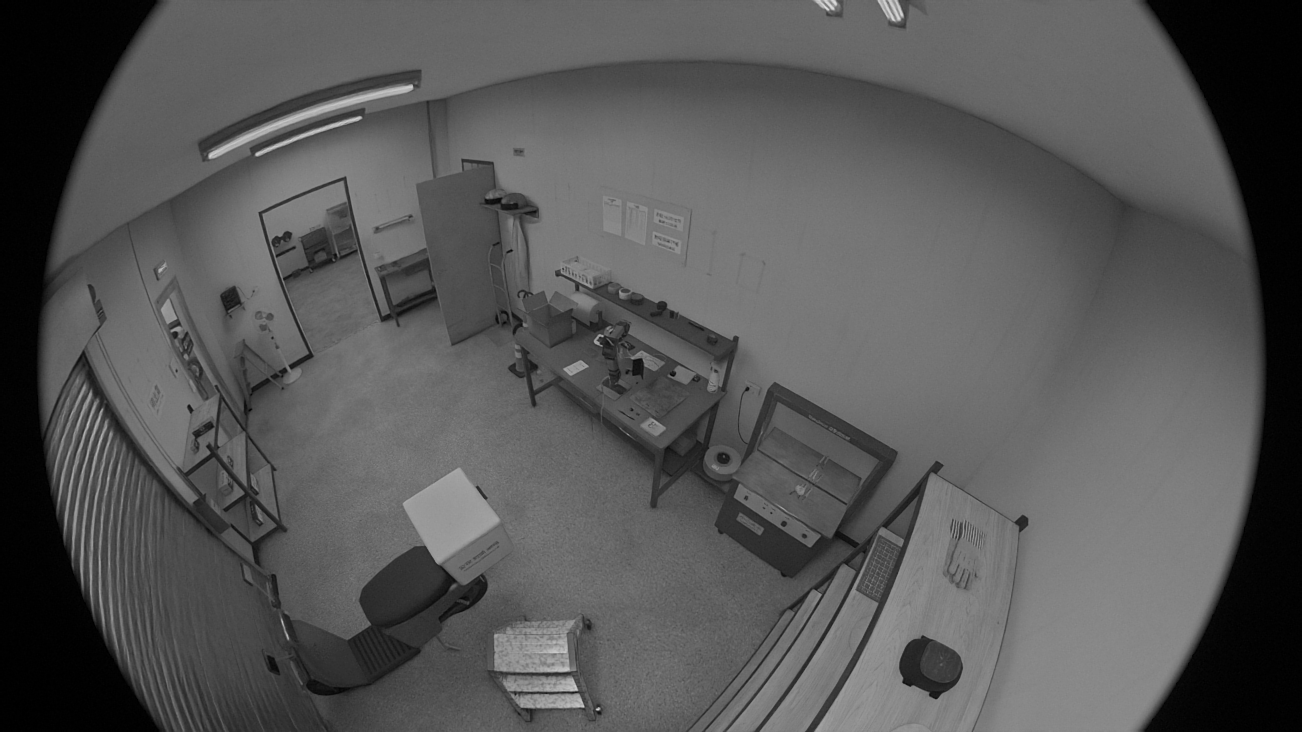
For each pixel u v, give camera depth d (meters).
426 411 3.480
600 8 0.732
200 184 1.684
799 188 1.789
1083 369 0.862
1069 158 0.660
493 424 3.441
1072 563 0.498
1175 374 0.264
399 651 1.512
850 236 1.723
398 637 1.403
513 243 3.867
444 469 2.968
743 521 2.390
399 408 3.467
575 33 1.048
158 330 1.209
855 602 1.096
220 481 1.580
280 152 2.465
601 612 2.184
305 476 2.589
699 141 2.038
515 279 4.127
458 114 3.751
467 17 0.654
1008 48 0.286
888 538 1.303
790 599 2.274
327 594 1.821
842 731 0.496
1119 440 0.497
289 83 0.617
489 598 2.155
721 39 1.057
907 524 2.146
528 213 3.578
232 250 2.452
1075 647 0.281
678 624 2.144
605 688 1.760
